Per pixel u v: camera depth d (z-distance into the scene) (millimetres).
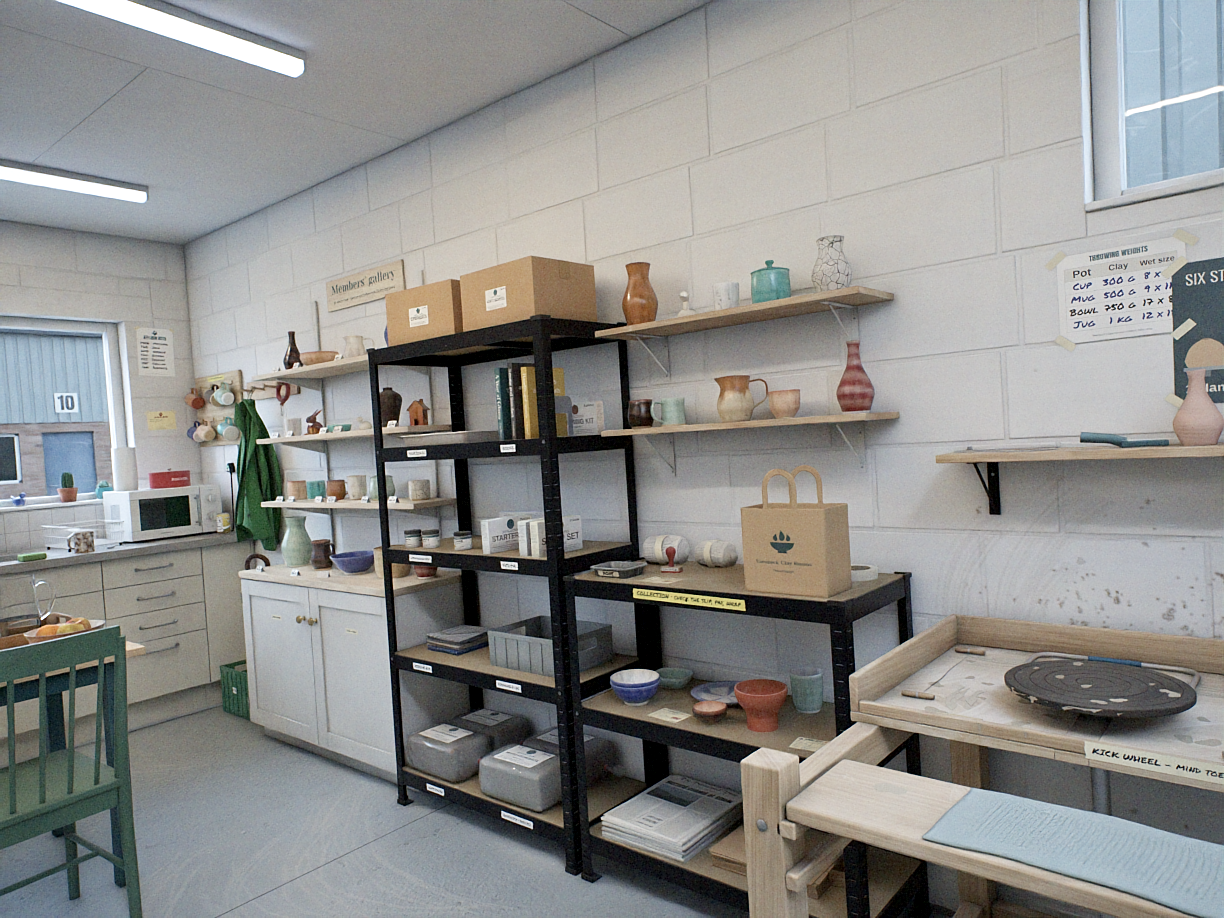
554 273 2592
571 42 2670
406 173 3473
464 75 2860
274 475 4287
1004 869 1076
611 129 2749
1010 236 1983
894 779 1342
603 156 2778
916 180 2120
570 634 2438
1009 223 1983
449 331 2819
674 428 2384
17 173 3445
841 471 2297
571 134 2868
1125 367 1850
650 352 2589
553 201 2939
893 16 2131
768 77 2368
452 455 2746
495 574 3275
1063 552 1952
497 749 3022
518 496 3157
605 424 2848
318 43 2585
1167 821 1858
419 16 2458
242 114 3082
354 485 3611
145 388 4694
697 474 2612
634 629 2821
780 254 2376
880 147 2171
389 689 3131
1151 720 1509
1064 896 1033
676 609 2700
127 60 2635
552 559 2469
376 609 3155
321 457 4051
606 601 2901
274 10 2385
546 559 2500
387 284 3590
